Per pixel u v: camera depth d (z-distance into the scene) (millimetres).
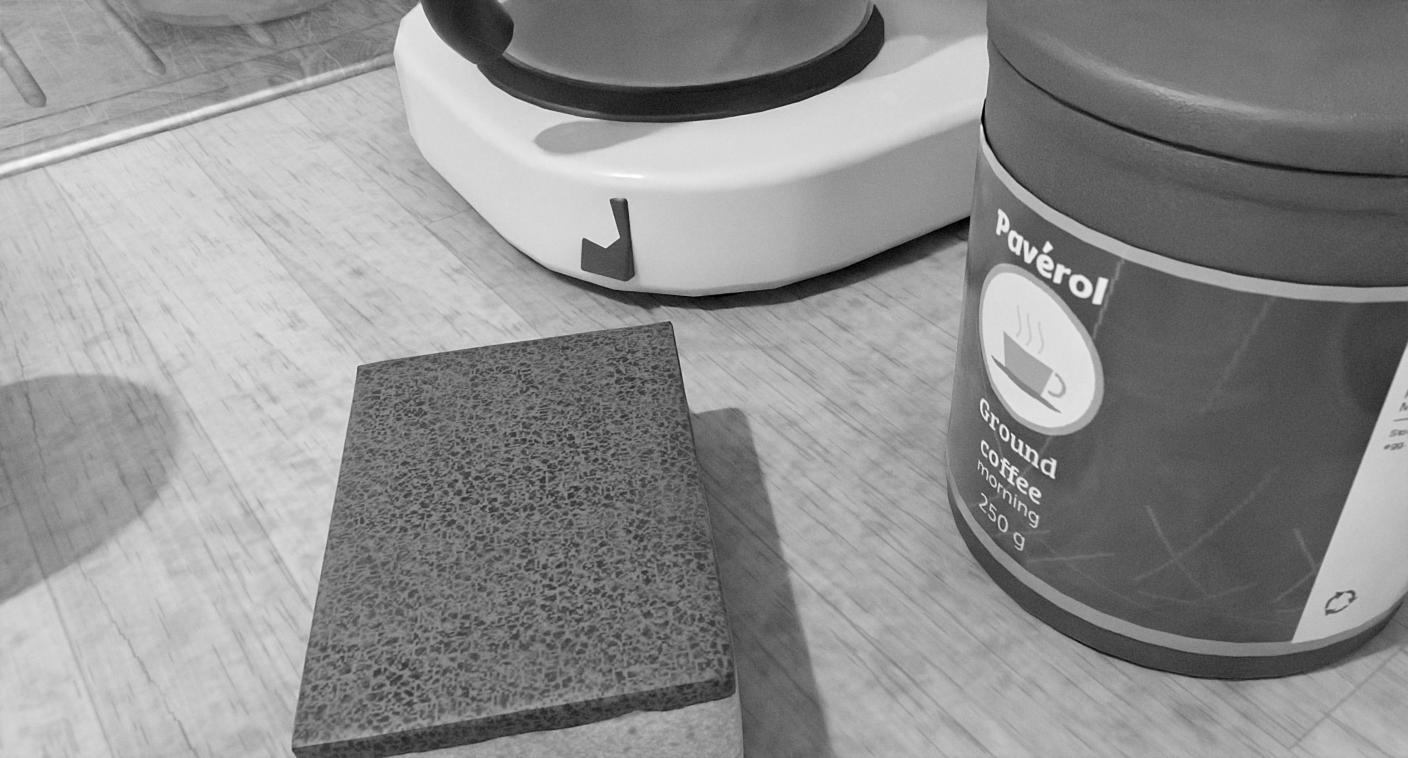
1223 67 165
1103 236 181
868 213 321
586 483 223
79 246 363
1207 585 207
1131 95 166
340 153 406
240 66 461
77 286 345
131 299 338
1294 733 213
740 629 236
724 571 248
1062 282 192
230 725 222
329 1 532
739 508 263
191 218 374
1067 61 173
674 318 322
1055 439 208
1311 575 203
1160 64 167
